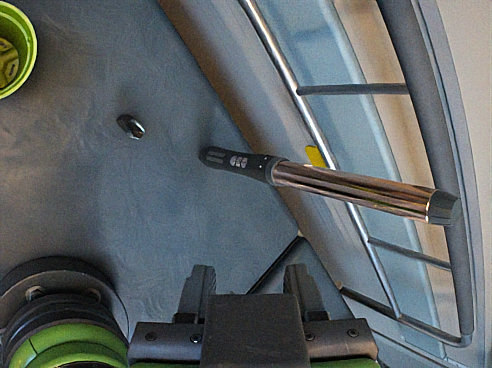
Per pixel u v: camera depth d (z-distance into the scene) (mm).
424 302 806
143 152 441
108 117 406
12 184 351
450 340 668
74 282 368
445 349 976
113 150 417
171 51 438
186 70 455
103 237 427
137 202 447
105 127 406
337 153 641
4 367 259
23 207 362
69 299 331
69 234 400
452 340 663
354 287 1151
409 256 557
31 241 373
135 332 128
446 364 1060
